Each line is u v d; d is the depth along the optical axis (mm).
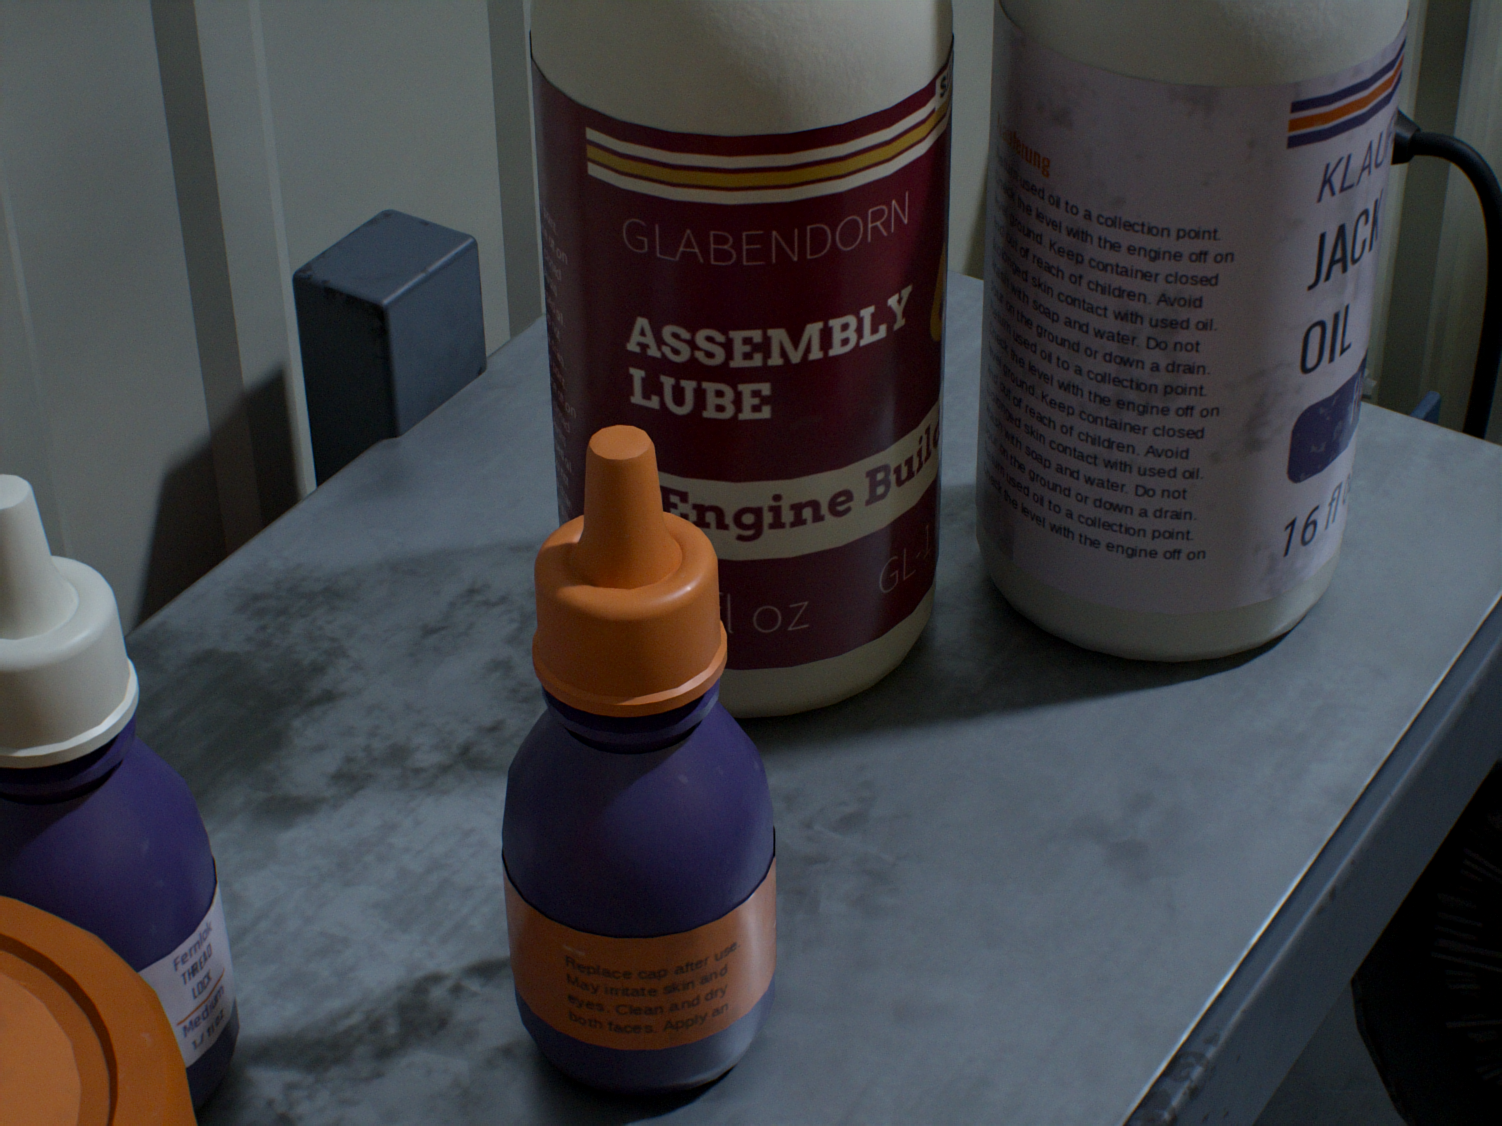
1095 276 458
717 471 458
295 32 564
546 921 404
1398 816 472
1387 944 779
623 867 394
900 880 460
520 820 402
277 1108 423
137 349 554
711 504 462
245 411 582
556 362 471
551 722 401
